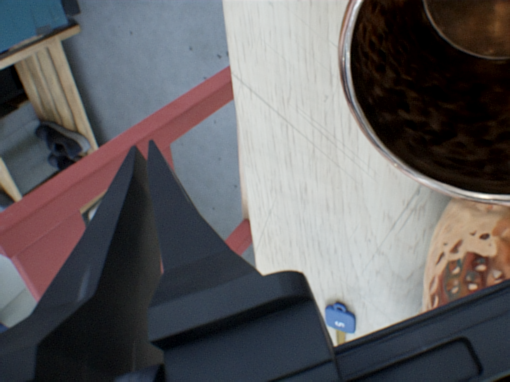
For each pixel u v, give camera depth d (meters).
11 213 0.353
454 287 0.160
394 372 0.085
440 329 0.086
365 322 0.337
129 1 1.229
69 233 0.406
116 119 1.570
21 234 0.352
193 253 0.095
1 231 0.336
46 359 0.072
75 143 1.497
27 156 1.729
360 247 0.290
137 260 0.116
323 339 0.070
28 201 0.366
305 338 0.070
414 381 0.083
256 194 0.303
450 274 0.164
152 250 0.127
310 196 0.282
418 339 0.085
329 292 0.334
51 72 1.401
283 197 0.293
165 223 0.105
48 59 1.374
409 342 0.085
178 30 1.214
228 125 1.343
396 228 0.266
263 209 0.310
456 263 0.165
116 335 0.097
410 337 0.086
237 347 0.071
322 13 0.208
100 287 0.095
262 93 0.250
